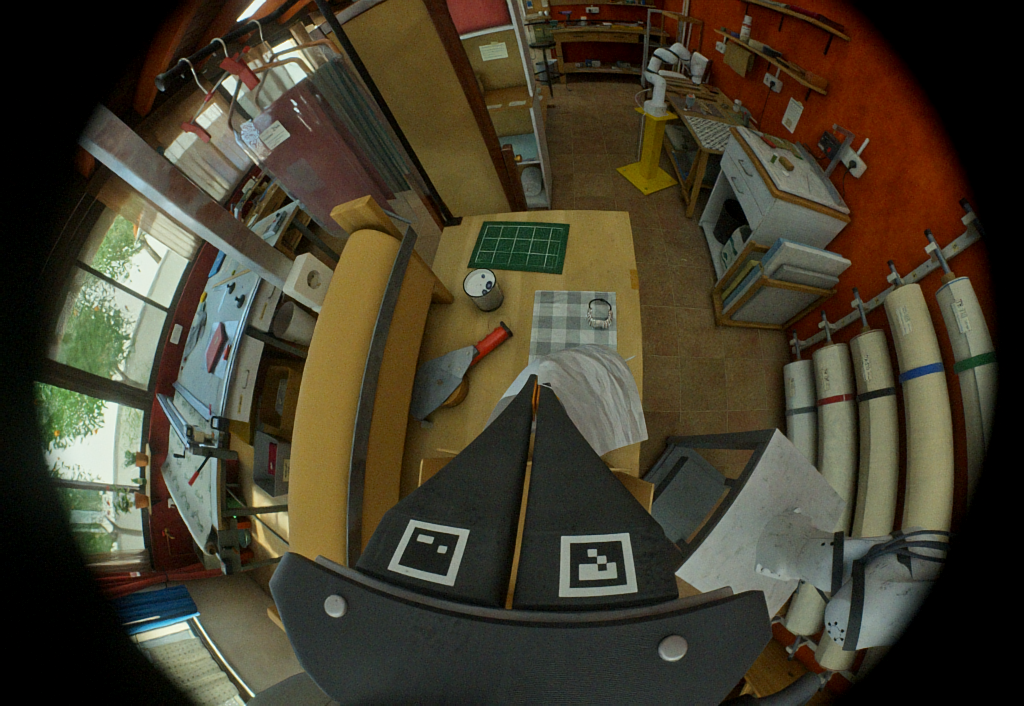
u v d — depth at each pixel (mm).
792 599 465
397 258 451
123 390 672
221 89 888
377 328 415
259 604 1081
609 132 2119
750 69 777
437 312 759
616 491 75
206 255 1459
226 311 1129
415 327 533
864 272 553
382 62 420
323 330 375
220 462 812
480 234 816
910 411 245
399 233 493
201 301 1331
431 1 266
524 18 2005
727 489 1096
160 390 1041
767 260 886
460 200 1074
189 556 861
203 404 941
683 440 1032
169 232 976
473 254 795
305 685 153
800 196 651
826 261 676
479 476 87
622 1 1493
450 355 642
